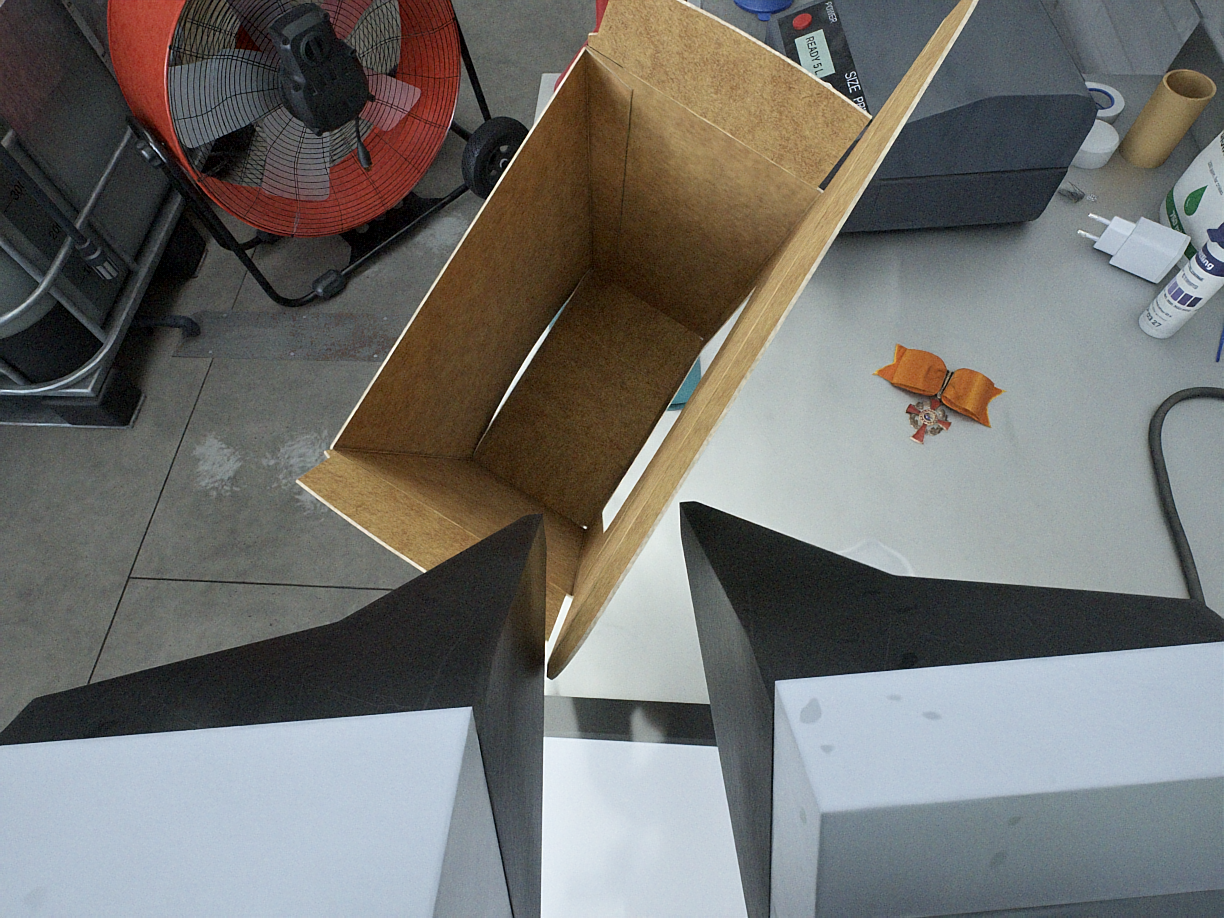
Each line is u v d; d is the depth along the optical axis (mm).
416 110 1831
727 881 436
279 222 1683
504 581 81
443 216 1937
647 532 84
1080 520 536
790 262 119
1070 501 544
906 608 64
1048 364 601
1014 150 594
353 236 1866
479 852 51
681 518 112
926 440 573
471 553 94
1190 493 543
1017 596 65
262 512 1549
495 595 77
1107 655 52
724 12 992
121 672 1400
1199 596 500
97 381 1562
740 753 71
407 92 1751
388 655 63
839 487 557
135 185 1679
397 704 56
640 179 218
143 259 1713
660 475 111
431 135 1755
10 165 1291
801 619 64
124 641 1429
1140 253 621
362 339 1751
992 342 614
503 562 88
